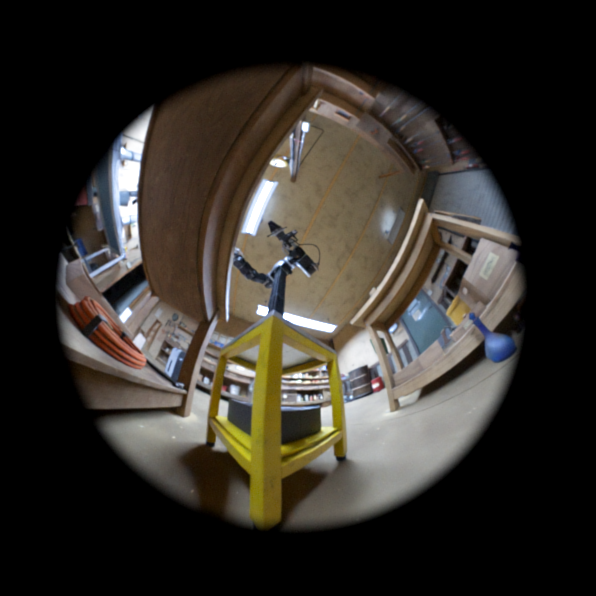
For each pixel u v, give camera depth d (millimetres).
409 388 197
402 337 1707
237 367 2588
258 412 99
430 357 177
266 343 204
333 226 2139
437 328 751
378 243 2234
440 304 776
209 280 508
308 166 1191
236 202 355
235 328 3548
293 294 3265
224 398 1665
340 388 271
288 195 1722
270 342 201
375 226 1959
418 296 1485
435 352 157
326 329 3642
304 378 2865
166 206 144
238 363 407
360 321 852
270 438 60
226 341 3044
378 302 726
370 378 1922
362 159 731
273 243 2417
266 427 75
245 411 169
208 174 137
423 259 443
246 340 276
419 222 276
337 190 1552
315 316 3802
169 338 1688
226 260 539
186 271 385
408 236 391
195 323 2846
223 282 621
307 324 3472
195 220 253
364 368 2150
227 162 130
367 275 2857
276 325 242
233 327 3539
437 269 821
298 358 405
